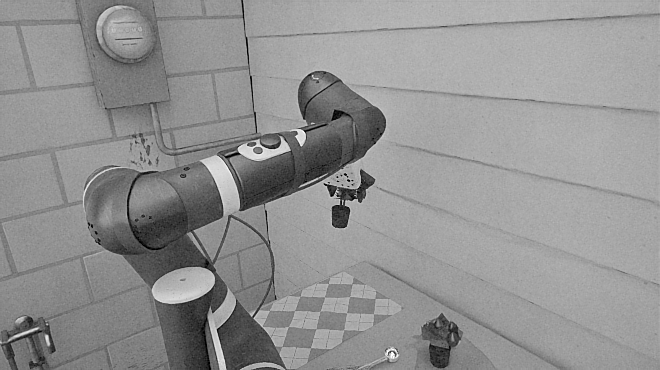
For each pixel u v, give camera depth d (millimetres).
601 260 853
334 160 698
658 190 747
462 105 1030
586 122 818
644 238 785
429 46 1064
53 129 1460
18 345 1548
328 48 1379
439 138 1104
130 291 1745
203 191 581
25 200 1460
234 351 792
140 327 1804
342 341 1078
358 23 1237
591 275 881
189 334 582
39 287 1546
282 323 1163
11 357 1461
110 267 1675
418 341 1068
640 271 801
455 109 1048
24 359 1570
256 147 633
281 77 1637
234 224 1956
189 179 579
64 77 1445
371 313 1182
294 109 1622
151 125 1645
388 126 1243
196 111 1735
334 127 701
